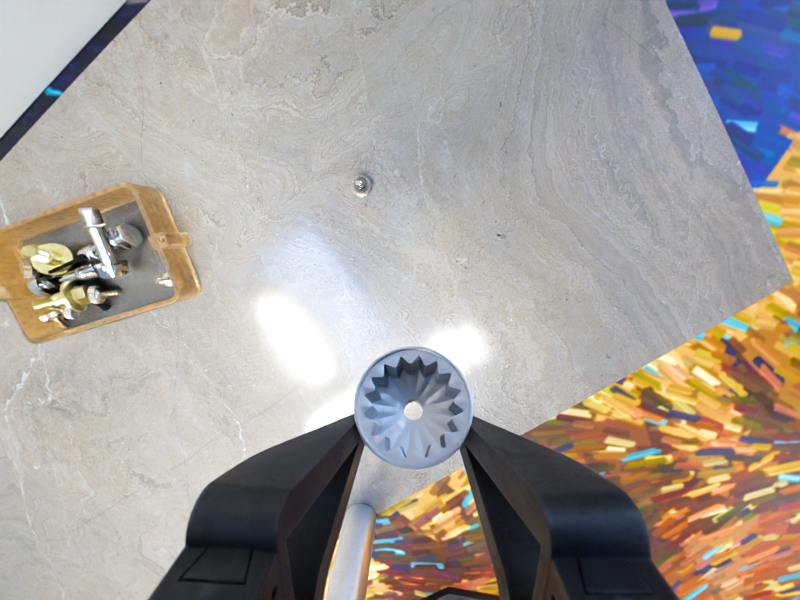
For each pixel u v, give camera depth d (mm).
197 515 61
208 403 362
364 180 291
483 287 317
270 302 331
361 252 315
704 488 357
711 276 304
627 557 57
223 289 330
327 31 273
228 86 287
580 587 53
